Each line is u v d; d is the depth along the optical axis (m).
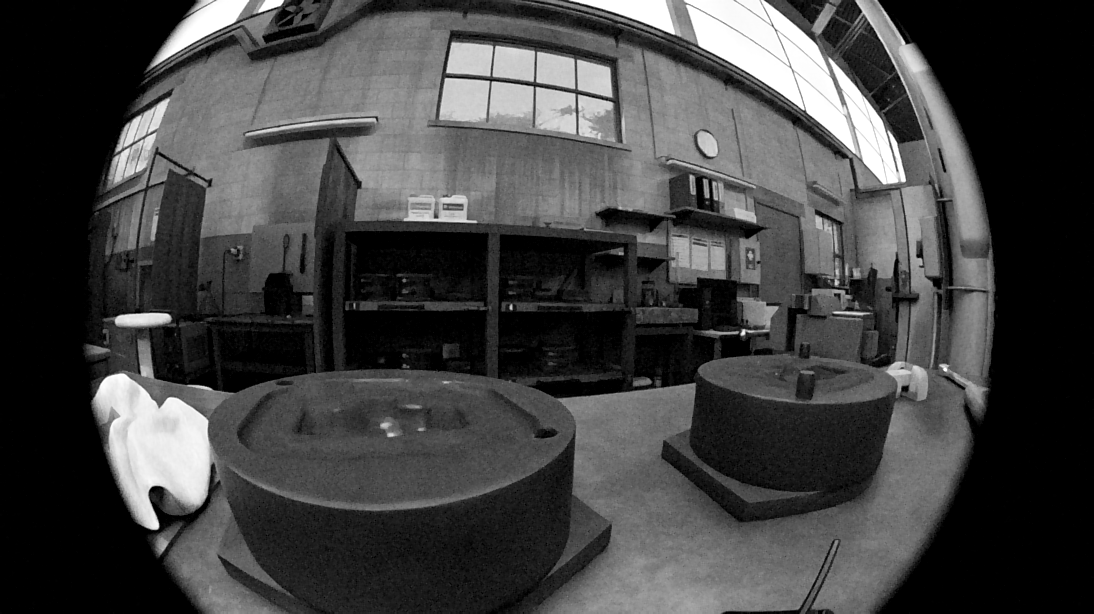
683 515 0.174
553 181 2.748
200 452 0.136
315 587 0.069
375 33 2.224
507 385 0.214
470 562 0.087
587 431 0.325
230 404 0.120
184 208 1.525
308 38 1.898
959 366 0.292
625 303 2.185
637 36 2.790
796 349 0.532
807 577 0.087
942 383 0.253
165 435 0.118
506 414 0.176
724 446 0.194
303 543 0.068
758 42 3.810
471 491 0.090
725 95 3.315
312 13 1.820
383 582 0.074
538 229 1.979
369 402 0.182
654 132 3.011
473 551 0.088
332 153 1.509
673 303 2.752
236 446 0.084
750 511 0.152
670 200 3.048
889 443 0.179
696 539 0.148
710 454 0.206
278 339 2.180
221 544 0.074
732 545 0.135
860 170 4.637
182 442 0.130
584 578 0.128
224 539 0.079
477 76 2.584
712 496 0.187
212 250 1.941
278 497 0.068
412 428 0.171
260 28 1.775
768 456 0.165
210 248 1.932
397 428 0.171
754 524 0.148
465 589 0.085
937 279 0.387
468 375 0.237
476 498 0.089
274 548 0.069
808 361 0.257
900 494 0.104
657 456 0.262
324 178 1.503
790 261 3.657
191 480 0.108
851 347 0.411
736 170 3.338
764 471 0.165
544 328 2.770
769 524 0.144
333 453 0.110
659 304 2.890
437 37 2.396
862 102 5.513
